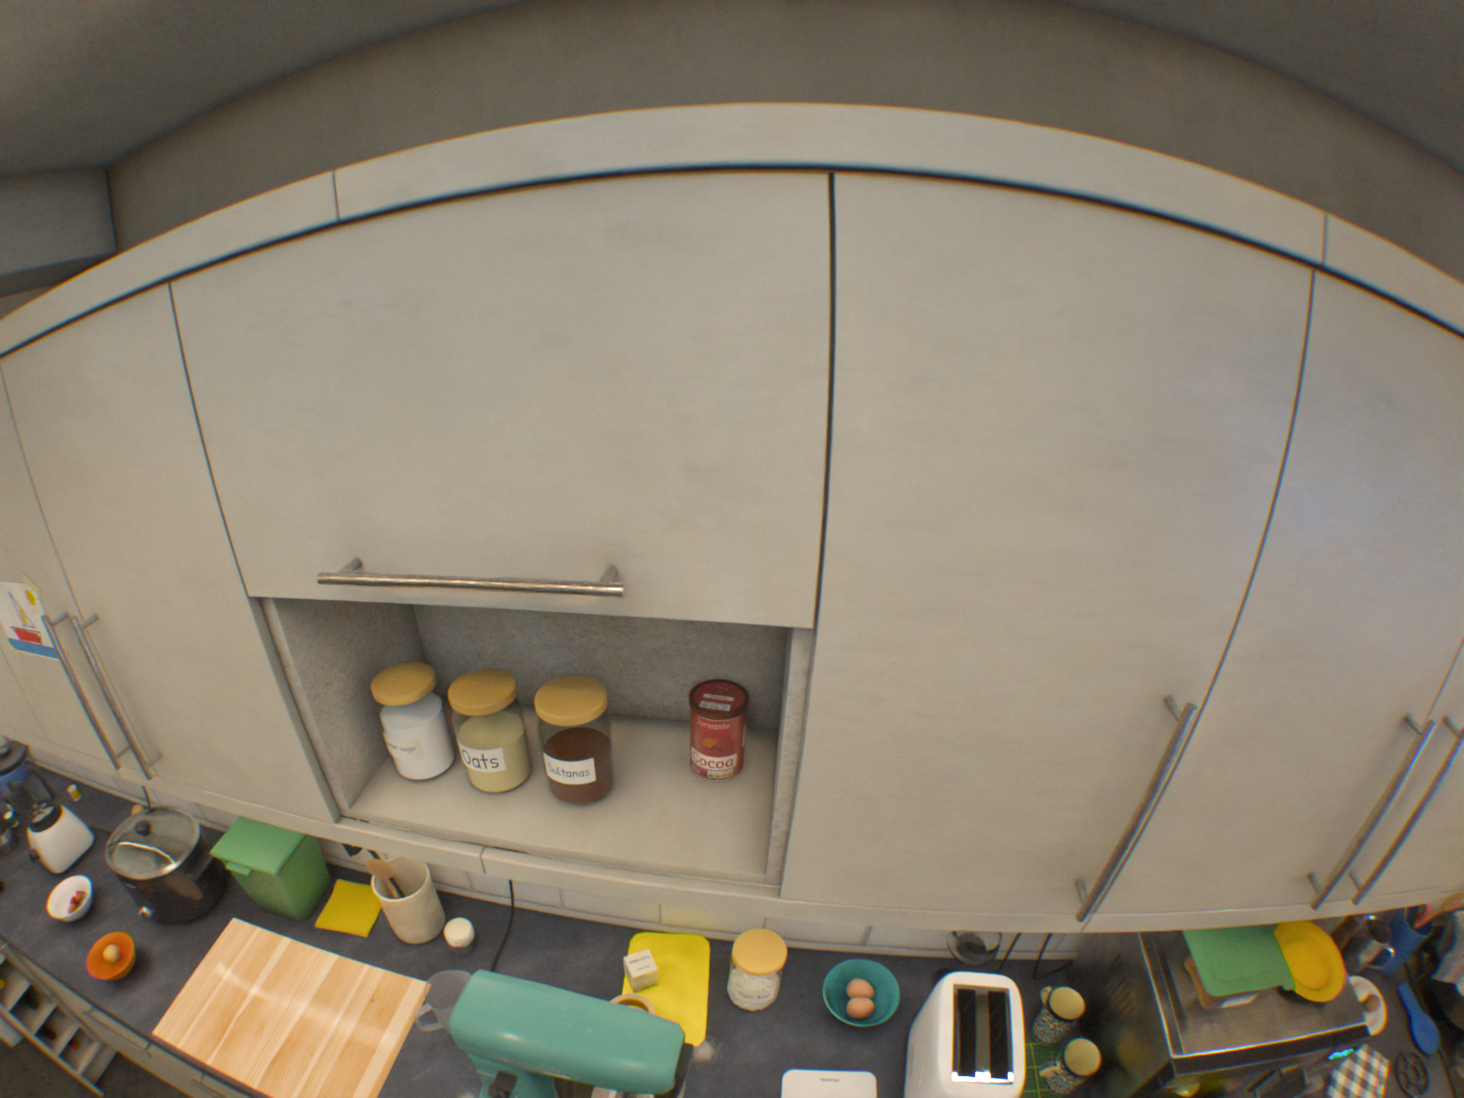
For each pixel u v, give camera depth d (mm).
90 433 628
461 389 510
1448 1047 530
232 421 575
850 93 537
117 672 855
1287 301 288
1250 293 299
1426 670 360
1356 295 255
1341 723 428
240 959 1277
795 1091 985
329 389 535
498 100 622
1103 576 451
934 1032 898
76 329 556
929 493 462
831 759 613
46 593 814
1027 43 440
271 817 925
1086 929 655
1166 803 538
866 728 585
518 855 826
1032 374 394
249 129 680
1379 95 219
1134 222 311
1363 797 453
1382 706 400
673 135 362
